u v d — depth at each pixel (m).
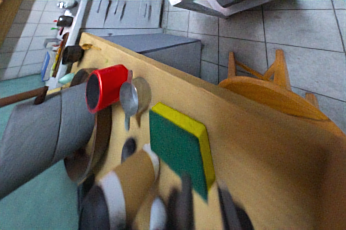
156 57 0.545
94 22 0.802
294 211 0.107
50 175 0.357
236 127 0.148
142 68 0.288
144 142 0.229
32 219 0.279
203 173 0.135
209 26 1.016
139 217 0.197
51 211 0.292
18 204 0.300
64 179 0.351
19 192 0.320
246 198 0.128
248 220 0.055
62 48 0.710
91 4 0.796
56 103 0.309
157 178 0.195
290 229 0.106
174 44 0.675
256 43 0.777
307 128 0.125
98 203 0.141
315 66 0.598
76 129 0.291
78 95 0.346
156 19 1.281
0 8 0.828
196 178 0.137
